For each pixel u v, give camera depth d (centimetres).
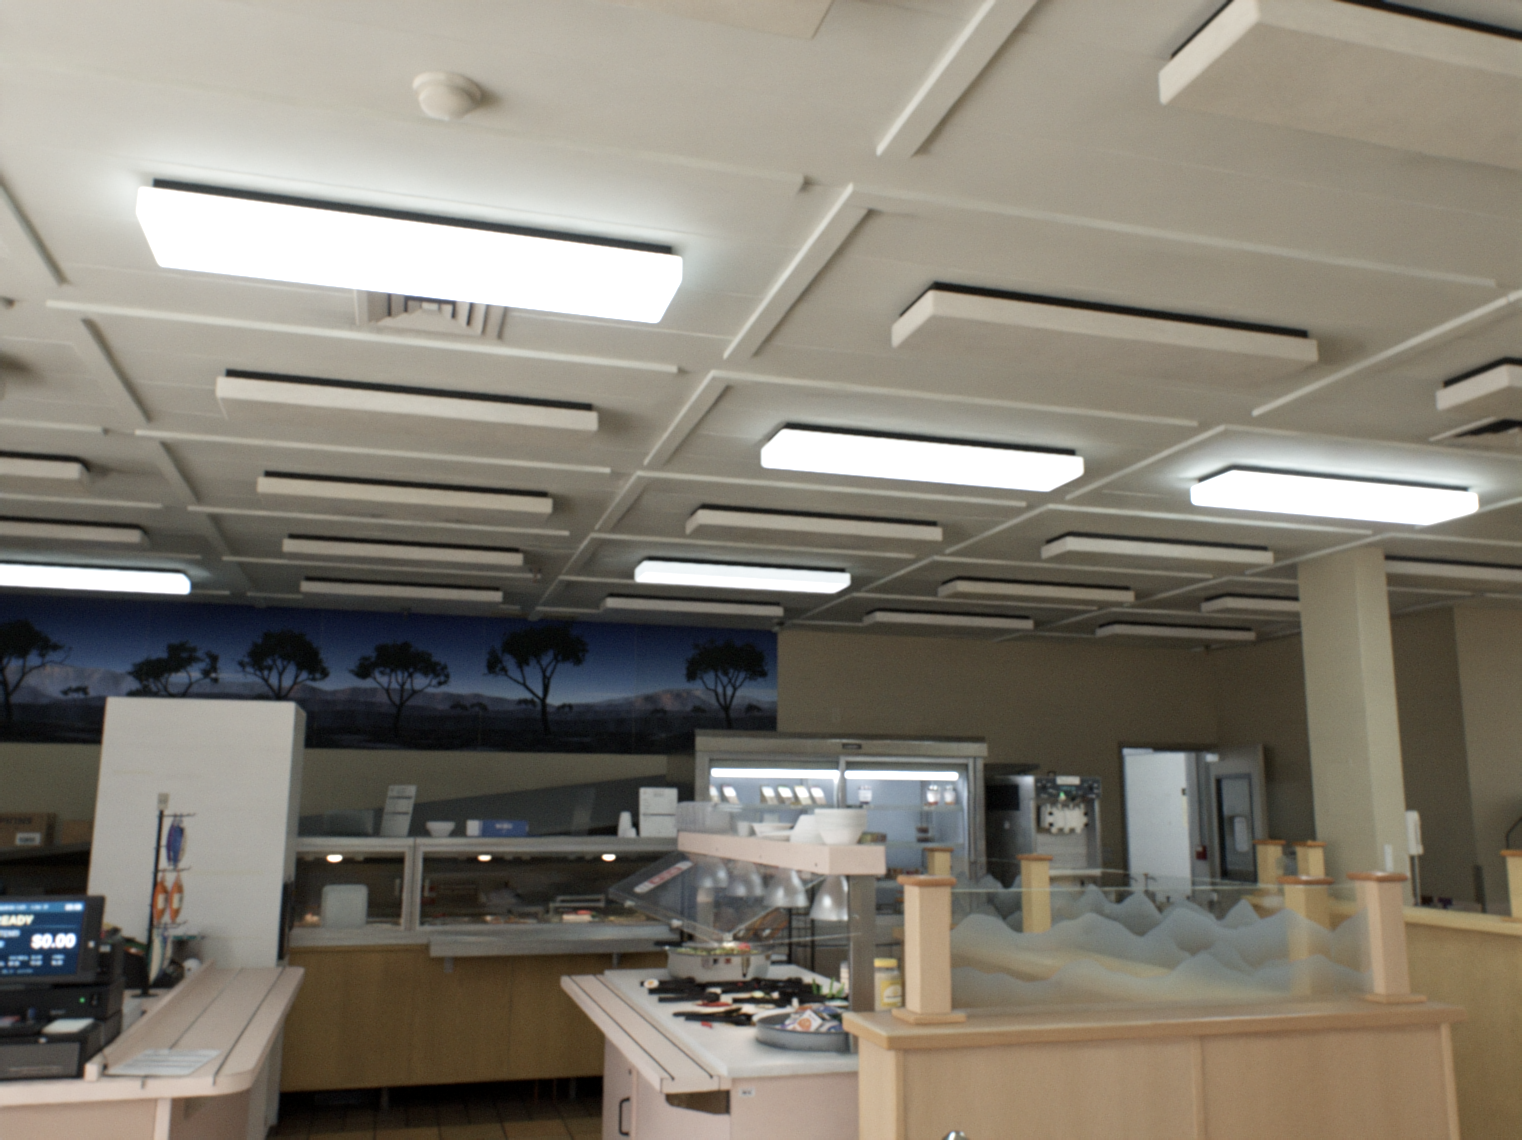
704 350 388.7
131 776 567.0
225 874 570.8
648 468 525.9
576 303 327.4
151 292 347.7
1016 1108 320.0
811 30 211.5
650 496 573.6
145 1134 341.0
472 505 553.8
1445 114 235.4
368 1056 650.4
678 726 971.4
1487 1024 533.7
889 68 239.4
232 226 285.5
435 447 497.2
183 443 494.5
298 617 907.1
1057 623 951.8
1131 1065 330.8
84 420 465.6
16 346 390.0
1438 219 298.8
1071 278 333.7
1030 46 232.3
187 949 542.8
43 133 265.3
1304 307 351.7
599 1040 683.8
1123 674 1088.9
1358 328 366.9
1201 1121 333.0
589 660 960.8
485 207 296.7
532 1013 676.5
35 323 371.3
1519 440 471.3
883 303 351.4
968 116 255.8
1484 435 467.1
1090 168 276.3
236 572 760.9
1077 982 344.6
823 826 375.5
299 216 289.6
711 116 256.7
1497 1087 527.1
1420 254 317.8
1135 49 232.8
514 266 305.1
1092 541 638.8
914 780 842.1
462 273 309.4
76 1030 345.0
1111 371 375.4
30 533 622.3
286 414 423.5
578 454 505.5
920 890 332.0
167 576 759.1
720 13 207.1
